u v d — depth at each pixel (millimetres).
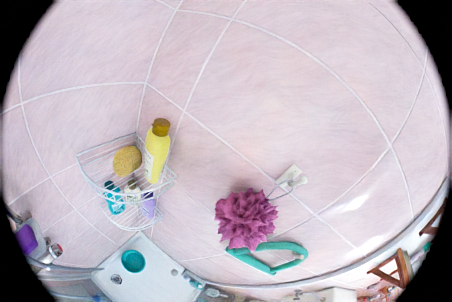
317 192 186
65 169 156
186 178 312
